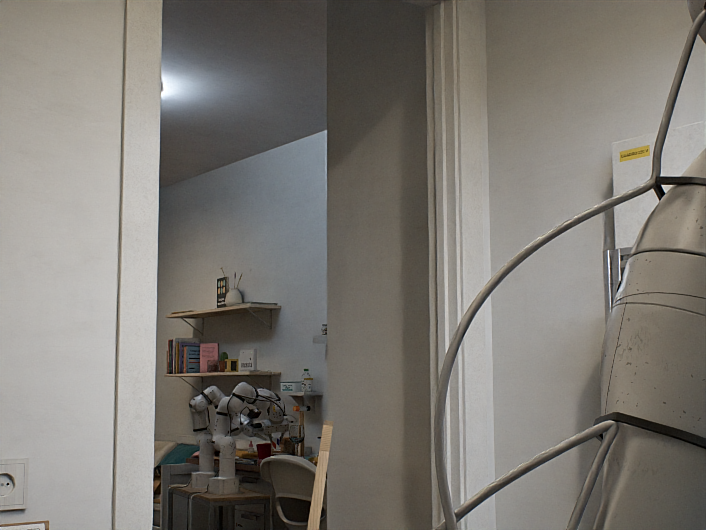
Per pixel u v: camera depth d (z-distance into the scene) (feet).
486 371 8.023
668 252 1.718
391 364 9.192
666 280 1.698
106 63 6.342
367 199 9.651
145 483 6.180
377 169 9.558
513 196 8.011
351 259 9.791
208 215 24.760
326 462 8.192
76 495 5.957
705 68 6.679
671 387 1.630
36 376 5.886
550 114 7.755
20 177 5.945
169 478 19.605
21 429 5.804
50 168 6.059
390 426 9.143
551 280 7.631
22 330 5.864
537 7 7.942
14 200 5.910
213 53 16.136
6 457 5.739
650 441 1.611
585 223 7.405
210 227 24.637
